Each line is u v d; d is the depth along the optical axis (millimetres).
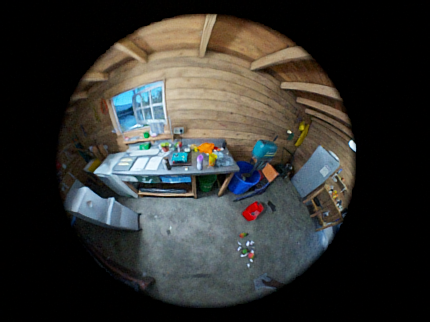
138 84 460
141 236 674
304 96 434
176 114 866
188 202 1317
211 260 578
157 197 1294
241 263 490
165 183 1354
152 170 733
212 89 706
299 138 1292
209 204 1320
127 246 431
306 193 1075
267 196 1423
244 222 1049
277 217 1008
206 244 784
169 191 1183
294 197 1285
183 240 802
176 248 682
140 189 1097
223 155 935
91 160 735
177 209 1189
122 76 287
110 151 933
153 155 919
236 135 1203
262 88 661
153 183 1312
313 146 1058
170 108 796
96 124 491
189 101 779
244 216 1107
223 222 1071
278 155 1764
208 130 1094
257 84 629
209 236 887
